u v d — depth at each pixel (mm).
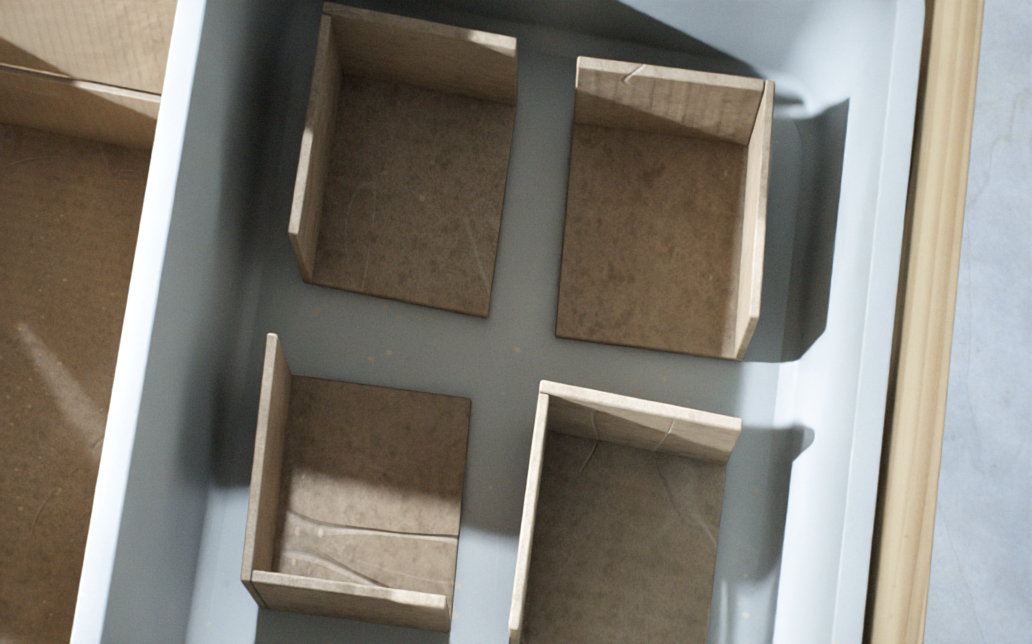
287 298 862
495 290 862
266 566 822
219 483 846
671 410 791
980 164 2477
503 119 871
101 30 1382
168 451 785
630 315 856
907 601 780
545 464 845
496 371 856
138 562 764
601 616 834
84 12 1368
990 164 2477
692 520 841
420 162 867
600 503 842
